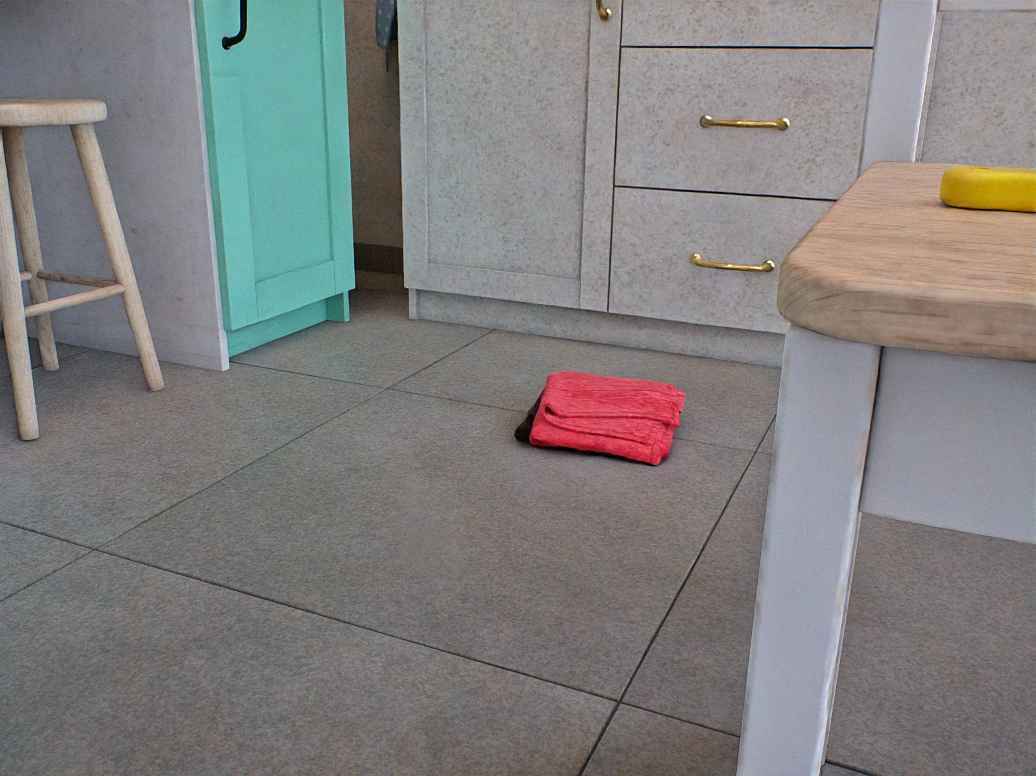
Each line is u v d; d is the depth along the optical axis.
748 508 1.140
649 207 1.666
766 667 0.299
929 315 0.238
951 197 0.372
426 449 1.301
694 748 0.735
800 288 0.258
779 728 0.304
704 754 0.729
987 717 0.775
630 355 1.742
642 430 1.278
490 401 1.492
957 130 1.438
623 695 0.800
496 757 0.722
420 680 0.812
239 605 0.920
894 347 0.262
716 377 1.625
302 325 1.881
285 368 1.639
